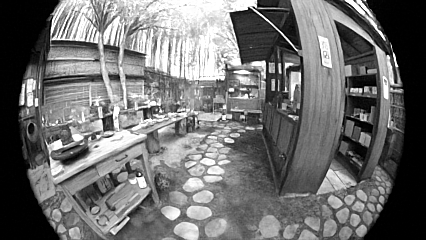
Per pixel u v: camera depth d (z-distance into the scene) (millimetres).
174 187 1243
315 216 605
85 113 677
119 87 3502
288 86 3874
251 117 4514
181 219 814
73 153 307
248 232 670
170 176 1441
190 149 2279
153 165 1646
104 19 1637
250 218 813
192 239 615
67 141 321
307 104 804
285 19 896
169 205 963
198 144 2528
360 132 876
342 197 623
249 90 5856
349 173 934
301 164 908
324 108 759
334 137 759
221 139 2805
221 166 1735
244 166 1719
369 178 514
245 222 782
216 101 6162
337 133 737
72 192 228
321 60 676
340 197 646
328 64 652
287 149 1041
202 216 870
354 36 581
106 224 379
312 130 830
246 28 1176
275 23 999
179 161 1827
